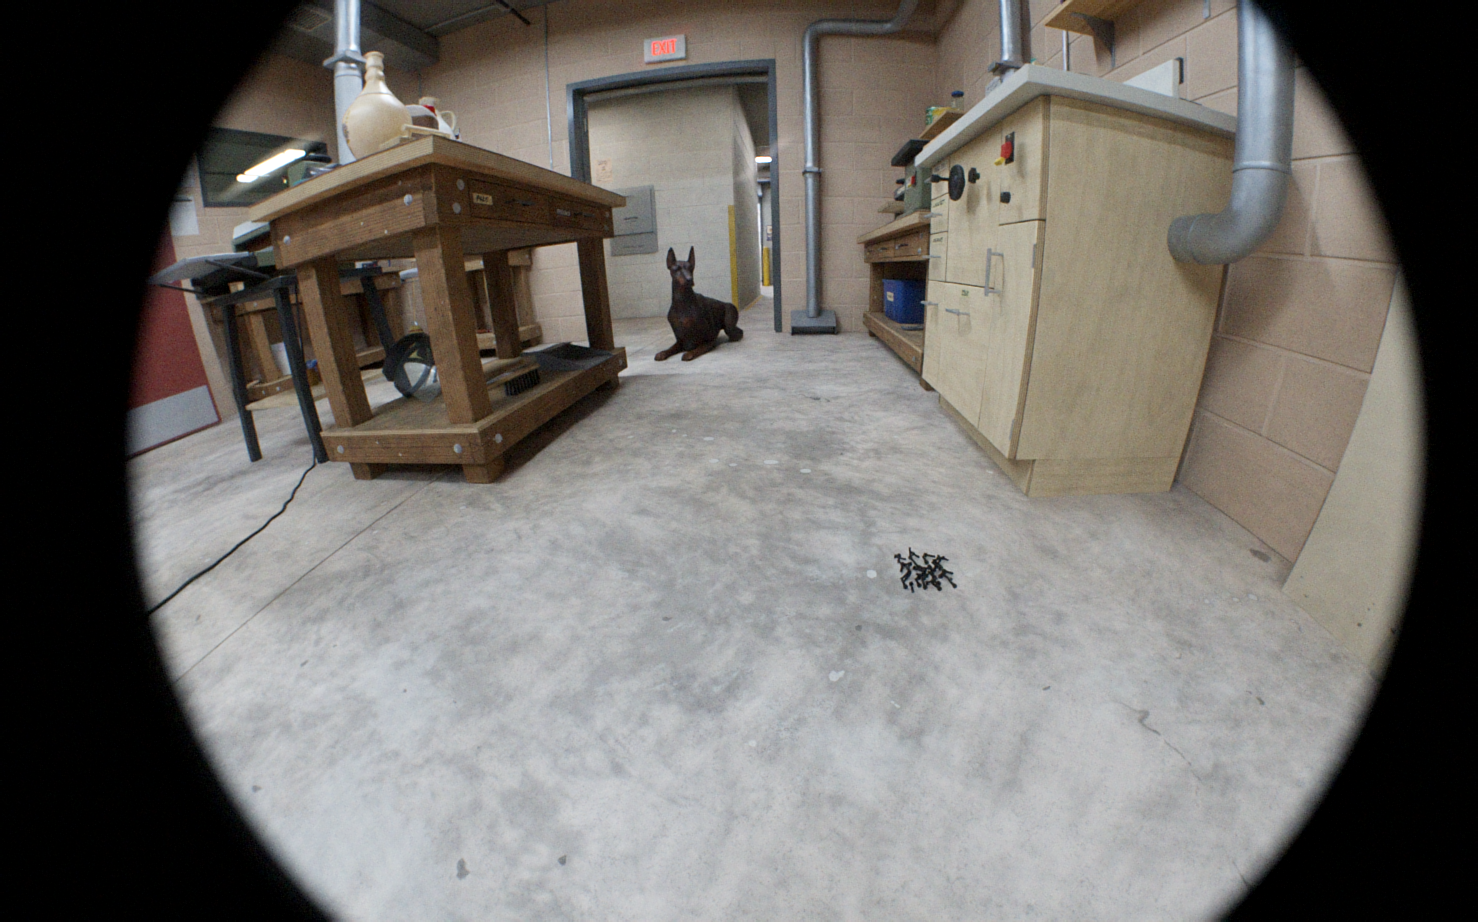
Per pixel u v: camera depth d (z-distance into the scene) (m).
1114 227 0.740
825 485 1.081
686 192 4.563
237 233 1.090
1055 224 0.750
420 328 3.300
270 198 0.723
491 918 0.266
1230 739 0.373
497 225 1.027
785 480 1.111
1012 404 0.919
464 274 0.967
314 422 1.232
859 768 0.438
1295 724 0.356
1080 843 0.320
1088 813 0.346
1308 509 0.607
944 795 0.397
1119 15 0.911
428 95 2.722
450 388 1.005
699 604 0.703
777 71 2.715
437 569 0.761
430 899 0.267
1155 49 0.838
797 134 2.897
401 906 0.253
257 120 1.914
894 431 1.409
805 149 2.856
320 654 0.523
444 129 1.045
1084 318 0.817
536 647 0.602
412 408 1.212
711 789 0.418
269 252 1.025
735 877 0.330
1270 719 0.376
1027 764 0.415
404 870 0.285
